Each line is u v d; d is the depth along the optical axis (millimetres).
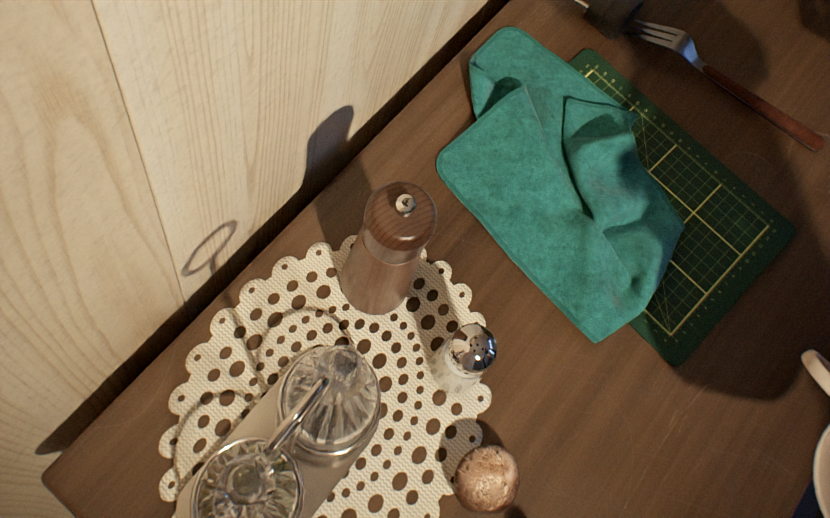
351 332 691
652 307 736
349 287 674
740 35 874
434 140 776
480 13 891
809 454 708
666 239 746
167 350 669
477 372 614
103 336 602
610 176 769
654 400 707
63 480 624
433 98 794
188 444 642
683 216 777
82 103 370
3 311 449
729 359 731
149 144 451
